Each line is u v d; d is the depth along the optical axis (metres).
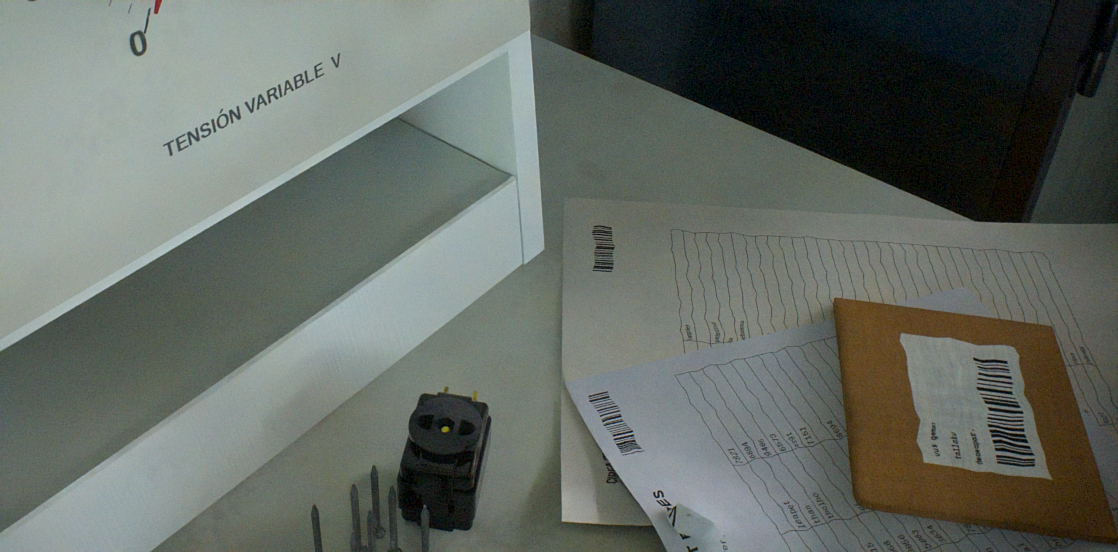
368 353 0.478
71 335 0.441
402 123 0.565
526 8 0.496
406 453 0.411
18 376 0.423
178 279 0.469
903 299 0.524
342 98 0.426
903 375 0.478
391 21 0.435
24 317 0.347
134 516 0.403
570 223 0.575
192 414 0.411
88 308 0.454
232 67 0.383
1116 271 0.537
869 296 0.526
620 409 0.470
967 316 0.508
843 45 0.799
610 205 0.587
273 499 0.435
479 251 0.518
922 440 0.448
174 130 0.372
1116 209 1.483
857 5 0.778
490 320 0.518
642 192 0.597
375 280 0.469
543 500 0.434
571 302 0.526
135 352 0.433
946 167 0.781
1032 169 0.737
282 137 0.408
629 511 0.422
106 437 0.398
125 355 0.432
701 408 0.470
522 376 0.488
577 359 0.496
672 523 0.410
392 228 0.496
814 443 0.453
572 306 0.524
